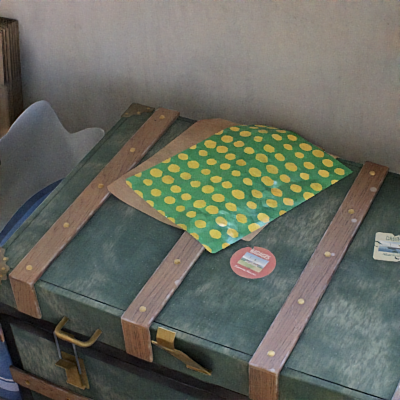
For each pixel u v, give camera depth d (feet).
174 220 4.717
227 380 4.175
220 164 5.046
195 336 4.150
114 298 4.345
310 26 5.190
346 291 4.307
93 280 4.443
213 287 4.373
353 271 4.406
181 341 4.145
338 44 5.177
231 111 5.887
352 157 5.654
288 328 4.112
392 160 5.518
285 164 5.028
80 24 6.017
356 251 4.511
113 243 4.639
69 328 4.538
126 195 4.902
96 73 6.238
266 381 3.993
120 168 5.055
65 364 4.637
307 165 5.027
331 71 5.321
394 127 5.356
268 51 5.447
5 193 6.533
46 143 6.408
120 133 5.354
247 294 4.327
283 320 4.150
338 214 4.683
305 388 3.938
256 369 3.970
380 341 4.057
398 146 5.430
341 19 5.060
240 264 4.481
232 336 4.131
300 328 4.108
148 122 5.374
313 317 4.193
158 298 4.293
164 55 5.851
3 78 6.362
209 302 4.299
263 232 4.650
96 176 5.014
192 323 4.203
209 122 5.390
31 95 6.695
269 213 4.741
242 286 4.369
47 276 4.477
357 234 4.604
